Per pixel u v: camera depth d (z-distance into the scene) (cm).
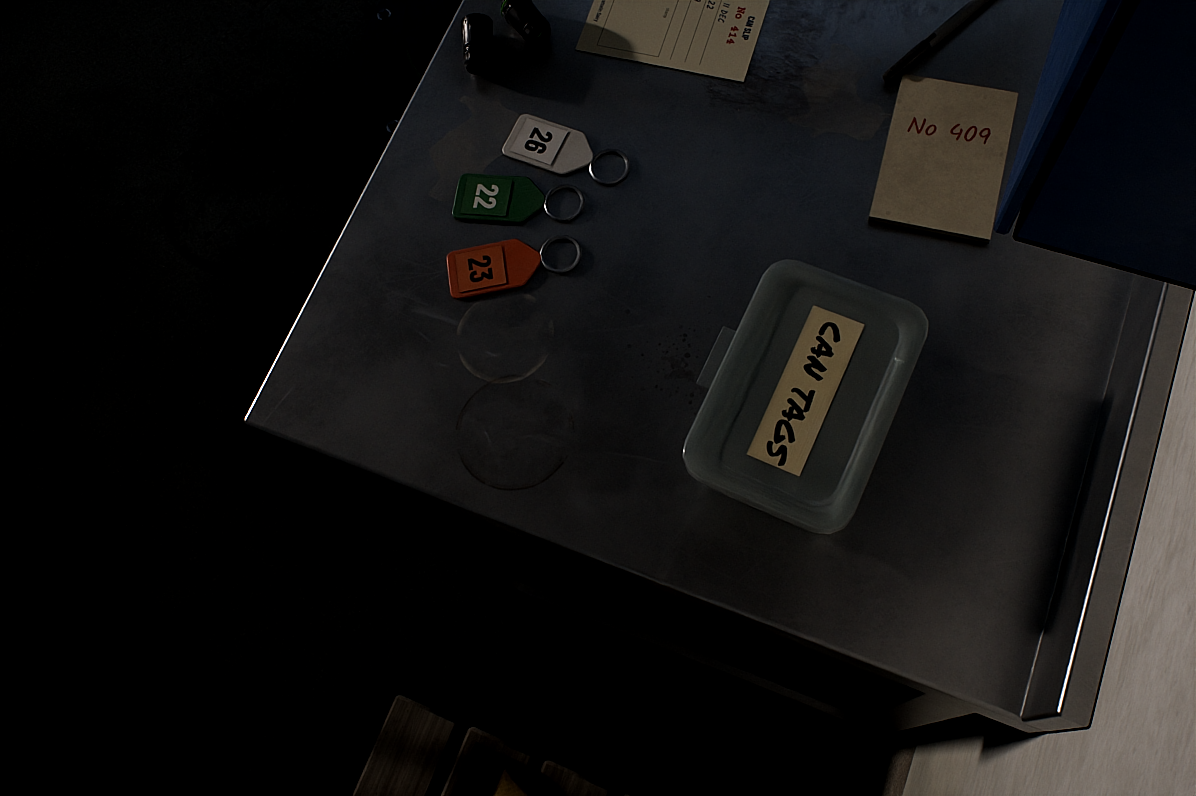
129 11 206.6
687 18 84.6
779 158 79.2
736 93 81.7
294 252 182.3
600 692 150.0
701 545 69.6
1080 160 36.2
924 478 69.4
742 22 83.9
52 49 205.5
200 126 194.4
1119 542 58.8
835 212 77.1
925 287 74.1
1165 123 33.0
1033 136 37.7
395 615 157.5
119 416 175.1
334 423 75.9
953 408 70.8
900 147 77.6
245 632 159.4
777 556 68.7
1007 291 73.3
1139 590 55.2
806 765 143.3
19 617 164.7
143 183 191.4
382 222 81.5
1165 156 34.4
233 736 154.1
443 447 74.3
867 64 81.2
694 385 73.6
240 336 177.7
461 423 74.7
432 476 73.6
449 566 159.2
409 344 77.5
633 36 84.7
